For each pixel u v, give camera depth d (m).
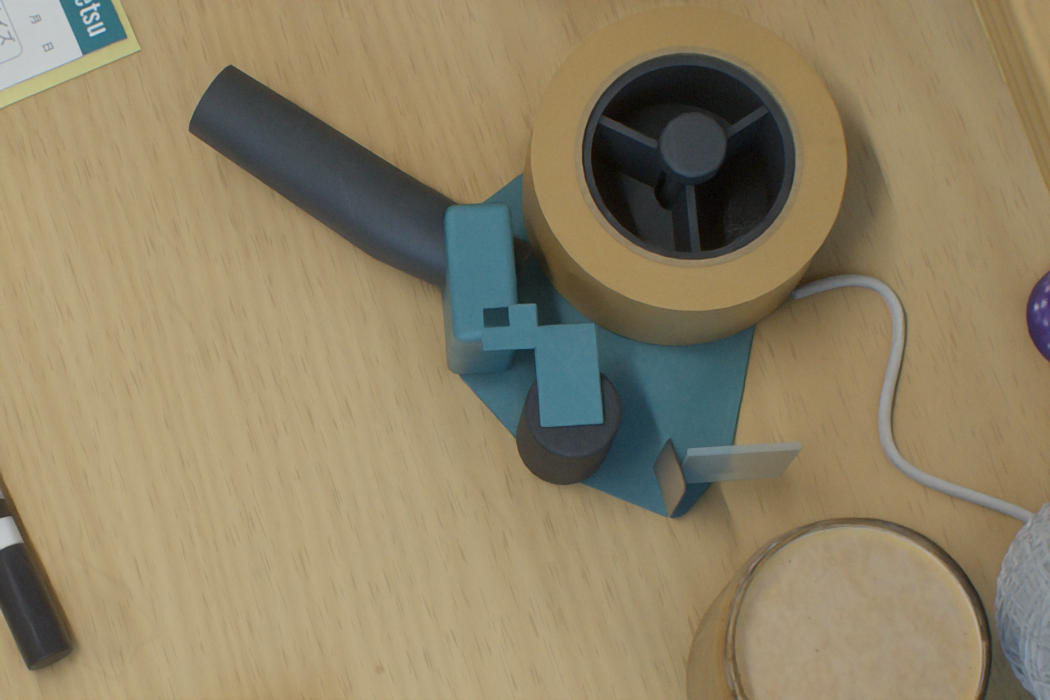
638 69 1.015
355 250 1.052
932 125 1.063
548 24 1.071
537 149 1.006
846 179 1.059
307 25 1.071
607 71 1.012
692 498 1.031
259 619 1.024
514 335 0.990
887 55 1.069
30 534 1.030
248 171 1.029
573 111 1.009
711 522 1.032
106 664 1.020
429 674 1.020
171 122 1.062
